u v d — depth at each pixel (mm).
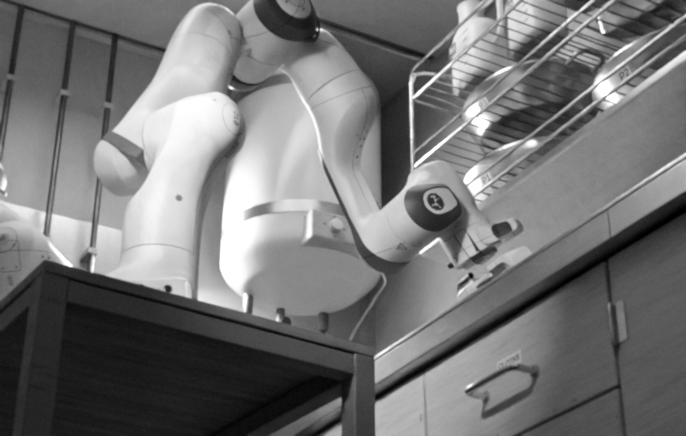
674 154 2328
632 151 2319
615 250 1650
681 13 2316
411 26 3327
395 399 2034
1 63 3224
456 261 2210
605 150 2317
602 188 2433
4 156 3120
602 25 2380
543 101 2574
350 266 3034
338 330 3379
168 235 1841
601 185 2424
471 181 2552
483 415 1814
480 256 2196
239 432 1975
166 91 2009
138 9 3272
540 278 1730
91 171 3219
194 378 1845
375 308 3418
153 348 1753
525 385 1745
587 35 2660
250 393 1894
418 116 3467
